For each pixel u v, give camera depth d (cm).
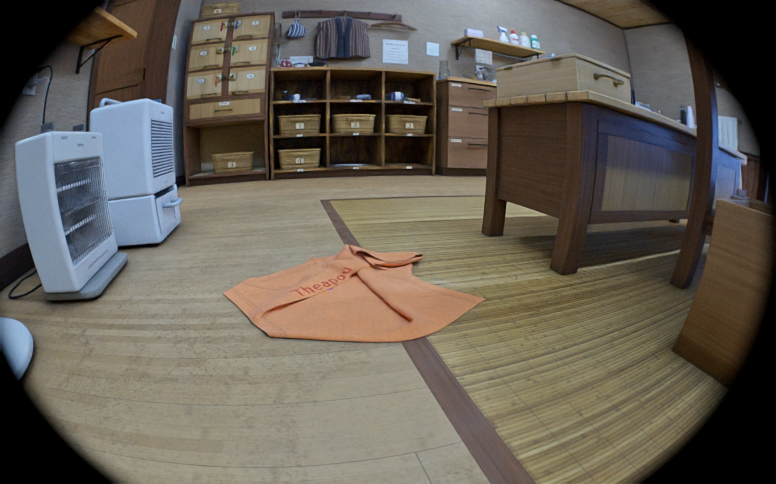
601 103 49.3
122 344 37.5
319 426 28.0
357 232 95.7
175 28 152.4
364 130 224.2
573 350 38.8
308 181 210.3
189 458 21.0
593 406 27.5
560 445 22.9
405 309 49.6
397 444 25.7
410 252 73.7
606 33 266.6
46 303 44.3
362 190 171.4
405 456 24.1
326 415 29.7
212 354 38.7
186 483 17.7
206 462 21.0
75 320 41.0
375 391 33.7
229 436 25.1
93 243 57.7
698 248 49.3
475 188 184.8
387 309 52.2
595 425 24.5
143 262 69.8
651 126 57.2
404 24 225.9
